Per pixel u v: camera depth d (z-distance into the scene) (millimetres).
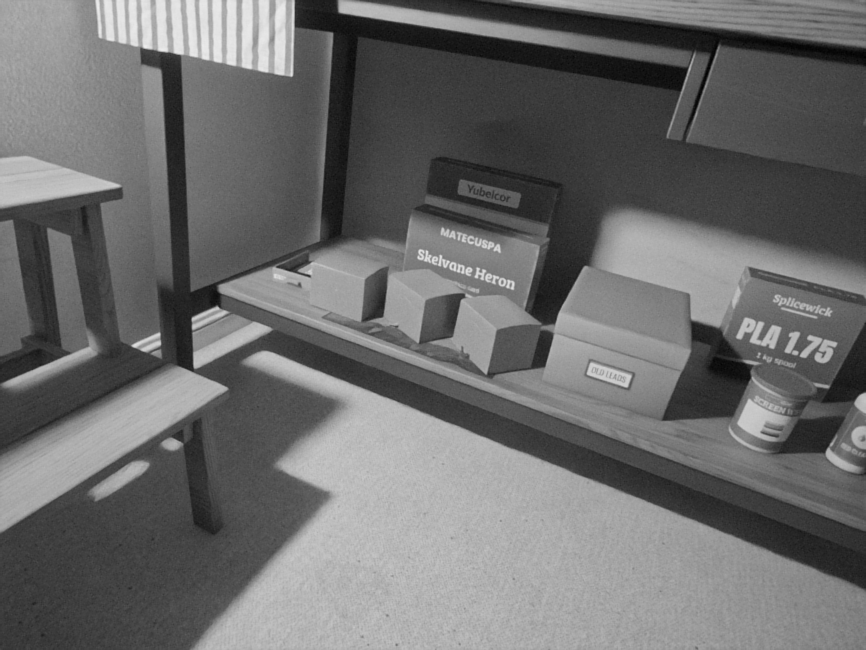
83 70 907
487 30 693
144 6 821
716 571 969
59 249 965
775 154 601
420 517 980
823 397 1103
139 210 1087
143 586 789
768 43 621
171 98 947
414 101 1435
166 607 767
